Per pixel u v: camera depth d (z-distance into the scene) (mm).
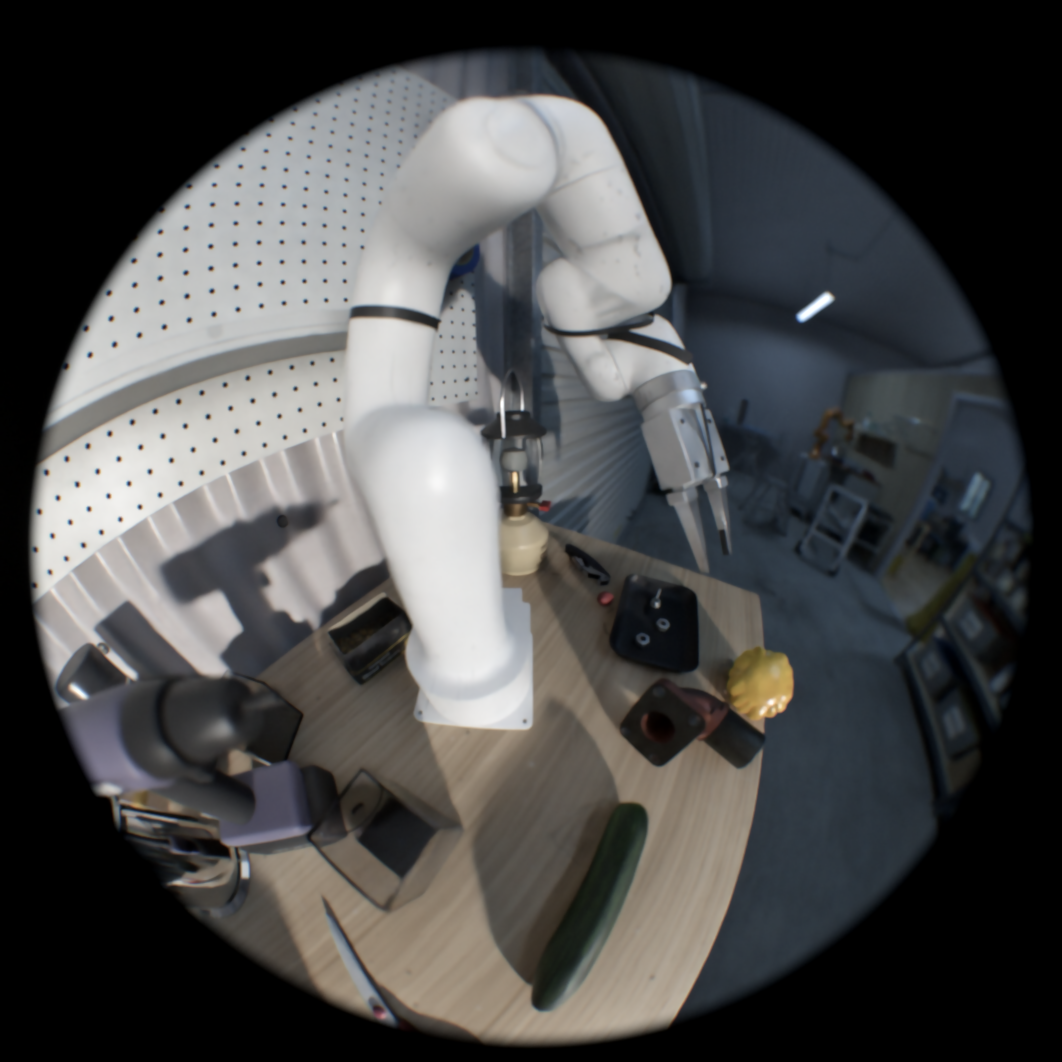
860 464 2054
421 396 206
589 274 149
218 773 74
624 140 376
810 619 1320
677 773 190
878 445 1649
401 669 295
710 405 3971
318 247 136
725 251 1766
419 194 65
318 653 296
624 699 267
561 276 156
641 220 105
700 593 403
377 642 278
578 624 362
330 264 159
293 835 87
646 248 123
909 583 1417
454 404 444
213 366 101
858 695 779
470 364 406
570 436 791
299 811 104
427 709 251
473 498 135
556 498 867
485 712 223
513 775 203
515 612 284
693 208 611
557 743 230
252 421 177
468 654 199
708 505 2792
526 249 347
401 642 306
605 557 488
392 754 208
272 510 254
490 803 179
